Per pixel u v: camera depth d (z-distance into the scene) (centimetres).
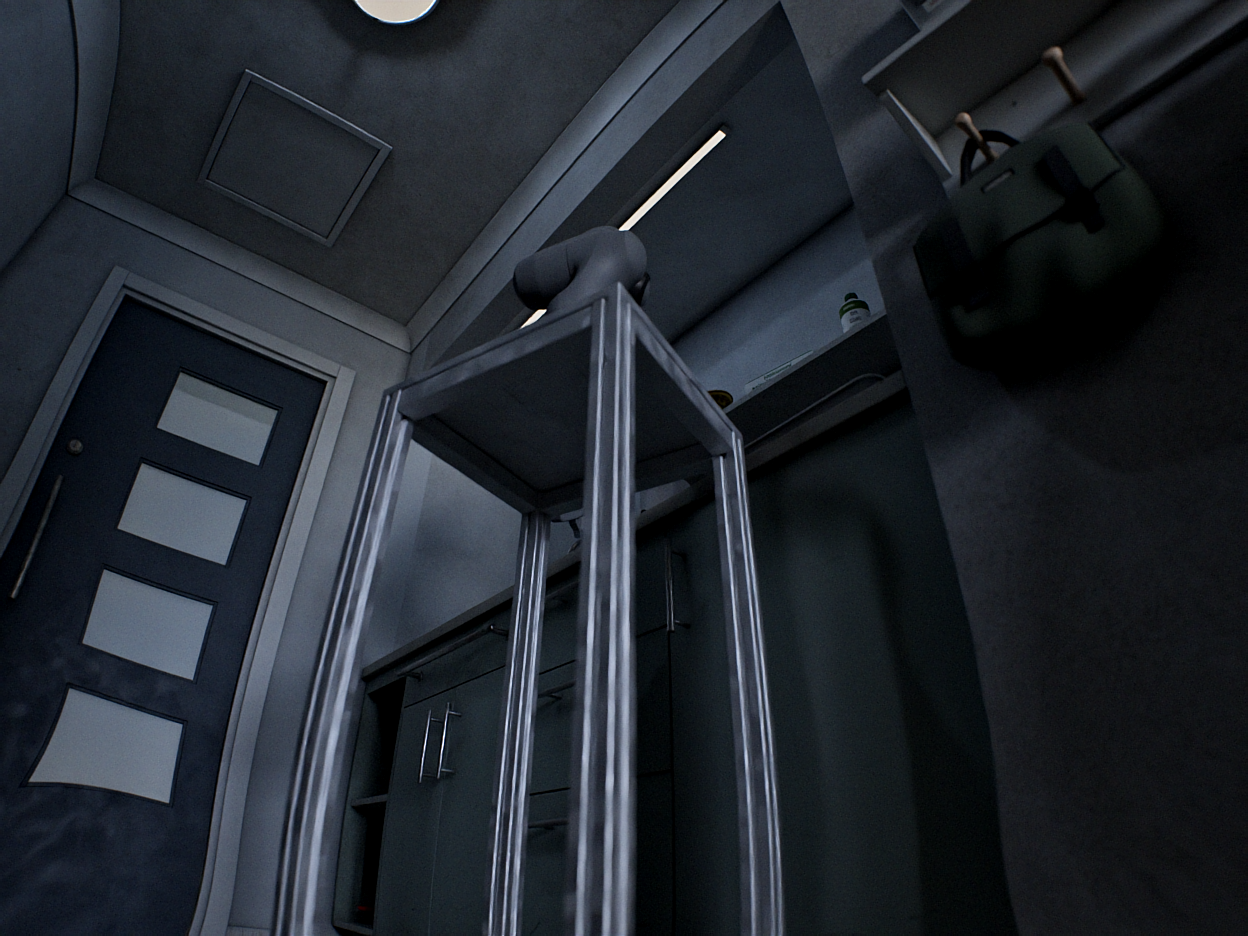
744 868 78.7
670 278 240.4
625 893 52.9
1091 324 71.2
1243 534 54.7
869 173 114.3
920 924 67.2
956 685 76.9
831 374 177.2
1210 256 64.5
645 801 108.1
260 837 197.1
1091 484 68.4
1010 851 60.1
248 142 234.9
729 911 87.9
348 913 183.1
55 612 187.6
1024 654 68.0
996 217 78.5
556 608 148.8
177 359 249.1
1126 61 78.1
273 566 238.3
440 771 154.9
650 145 199.6
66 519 201.1
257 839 196.2
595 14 199.6
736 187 210.2
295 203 257.8
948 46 88.9
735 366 229.4
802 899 80.5
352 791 201.7
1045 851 57.5
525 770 104.5
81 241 236.6
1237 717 51.5
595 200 215.4
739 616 95.9
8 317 209.0
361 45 207.1
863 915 73.1
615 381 79.2
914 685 81.1
